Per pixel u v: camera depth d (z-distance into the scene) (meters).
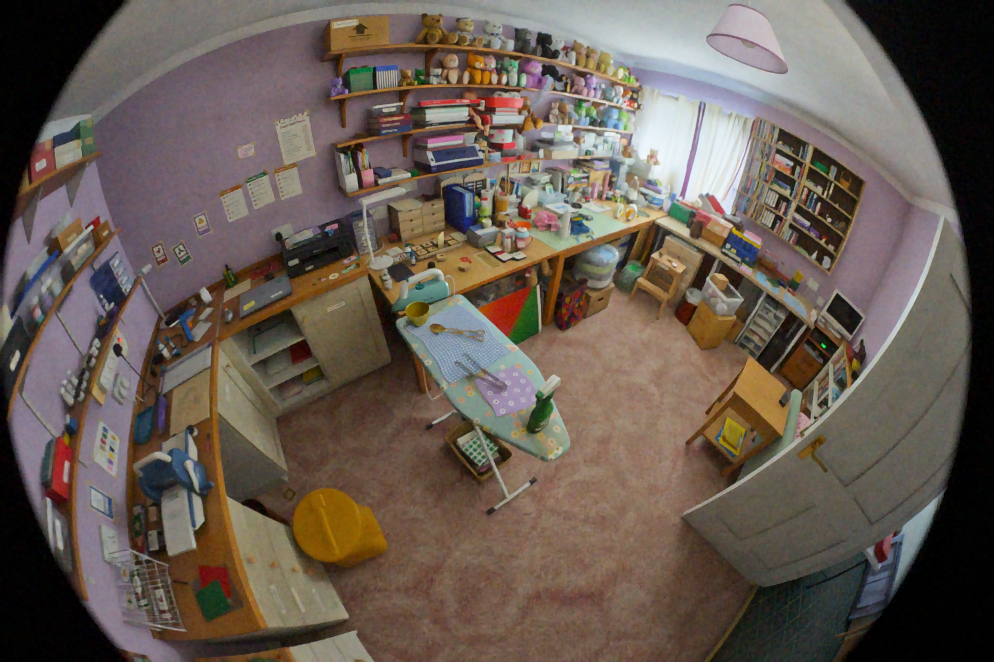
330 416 1.832
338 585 1.056
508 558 1.249
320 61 1.080
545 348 2.333
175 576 0.335
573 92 2.081
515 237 1.906
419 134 1.784
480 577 1.172
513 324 2.249
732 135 1.856
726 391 1.631
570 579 1.145
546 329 2.490
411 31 1.231
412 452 1.692
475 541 1.318
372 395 1.979
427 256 1.845
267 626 0.376
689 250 2.394
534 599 1.077
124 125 0.429
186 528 0.430
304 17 0.805
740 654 0.478
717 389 1.993
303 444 1.657
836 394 1.148
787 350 1.844
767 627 0.532
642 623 0.887
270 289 1.380
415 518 1.397
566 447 0.845
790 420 1.093
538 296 2.301
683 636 0.752
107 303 0.583
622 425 1.824
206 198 1.133
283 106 1.136
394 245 1.997
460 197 1.955
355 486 1.500
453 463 1.652
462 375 1.040
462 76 1.447
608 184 2.852
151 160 0.722
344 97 1.188
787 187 1.576
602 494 1.491
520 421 0.911
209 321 1.222
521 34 1.455
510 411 0.937
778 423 1.068
